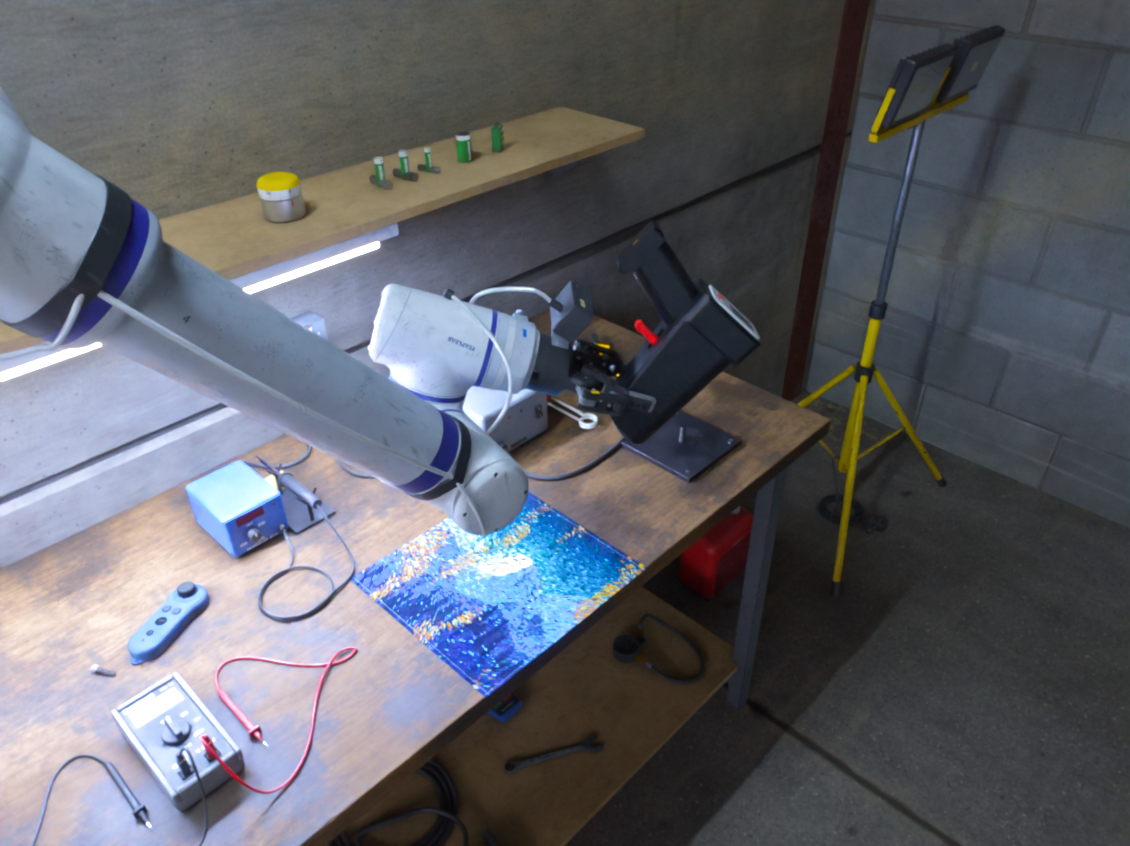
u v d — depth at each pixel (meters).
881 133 1.966
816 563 2.627
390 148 1.571
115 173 1.253
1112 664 2.316
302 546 1.393
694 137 2.225
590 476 1.538
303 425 0.806
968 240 2.715
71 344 0.657
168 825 1.011
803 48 2.429
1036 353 2.718
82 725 1.122
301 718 1.128
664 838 1.924
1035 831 1.939
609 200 2.078
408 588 1.315
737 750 2.103
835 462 3.037
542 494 1.497
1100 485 2.757
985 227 2.662
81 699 1.155
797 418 1.684
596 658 2.132
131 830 1.006
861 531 2.744
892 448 3.103
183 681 1.130
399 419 0.869
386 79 1.510
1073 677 2.281
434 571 1.344
